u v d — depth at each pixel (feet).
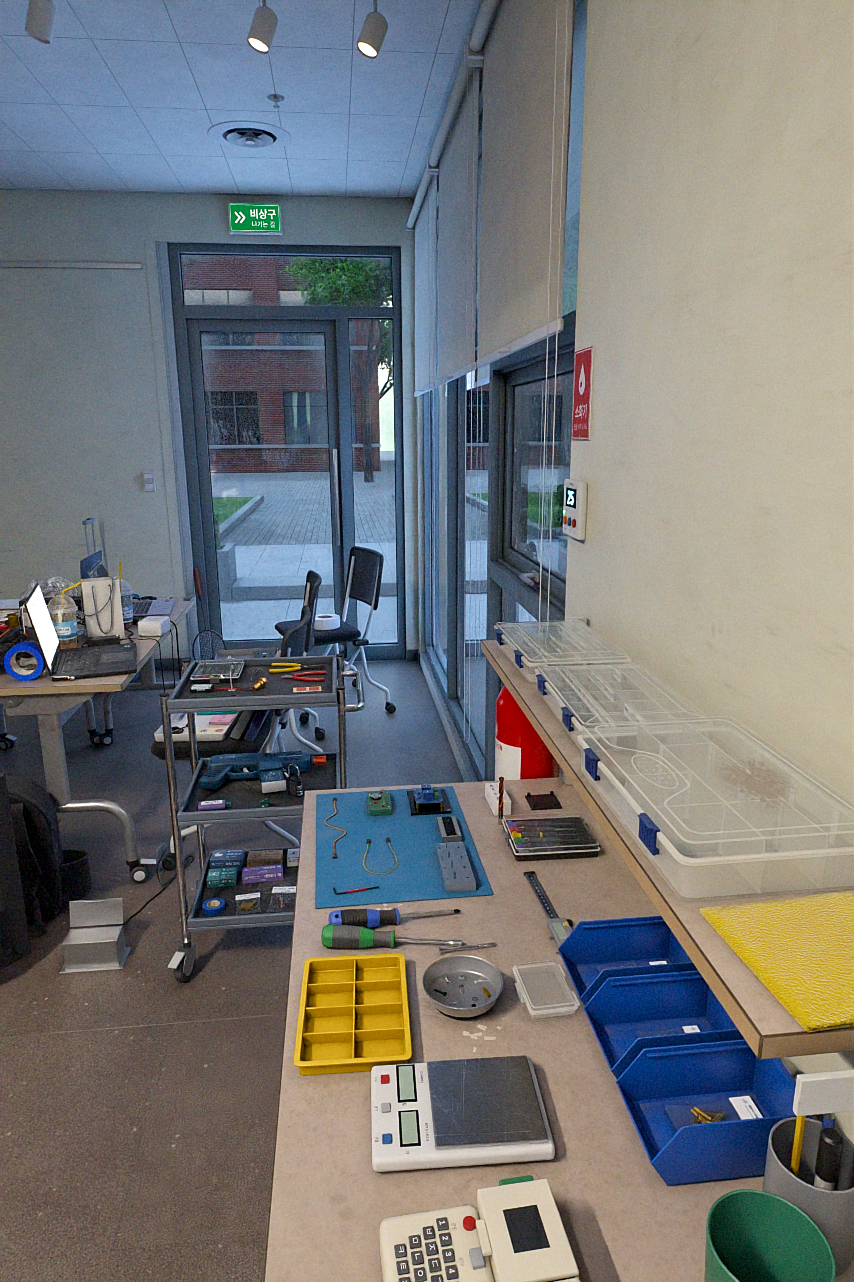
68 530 16.158
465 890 4.343
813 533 2.837
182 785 11.426
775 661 3.114
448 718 13.249
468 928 4.036
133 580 16.541
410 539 16.956
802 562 2.910
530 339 6.401
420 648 17.226
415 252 15.043
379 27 7.987
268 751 8.903
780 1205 2.234
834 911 2.268
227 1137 5.704
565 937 3.893
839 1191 2.277
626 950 3.732
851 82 2.550
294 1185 2.664
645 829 2.521
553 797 5.445
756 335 3.171
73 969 7.494
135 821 10.373
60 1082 6.199
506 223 7.241
